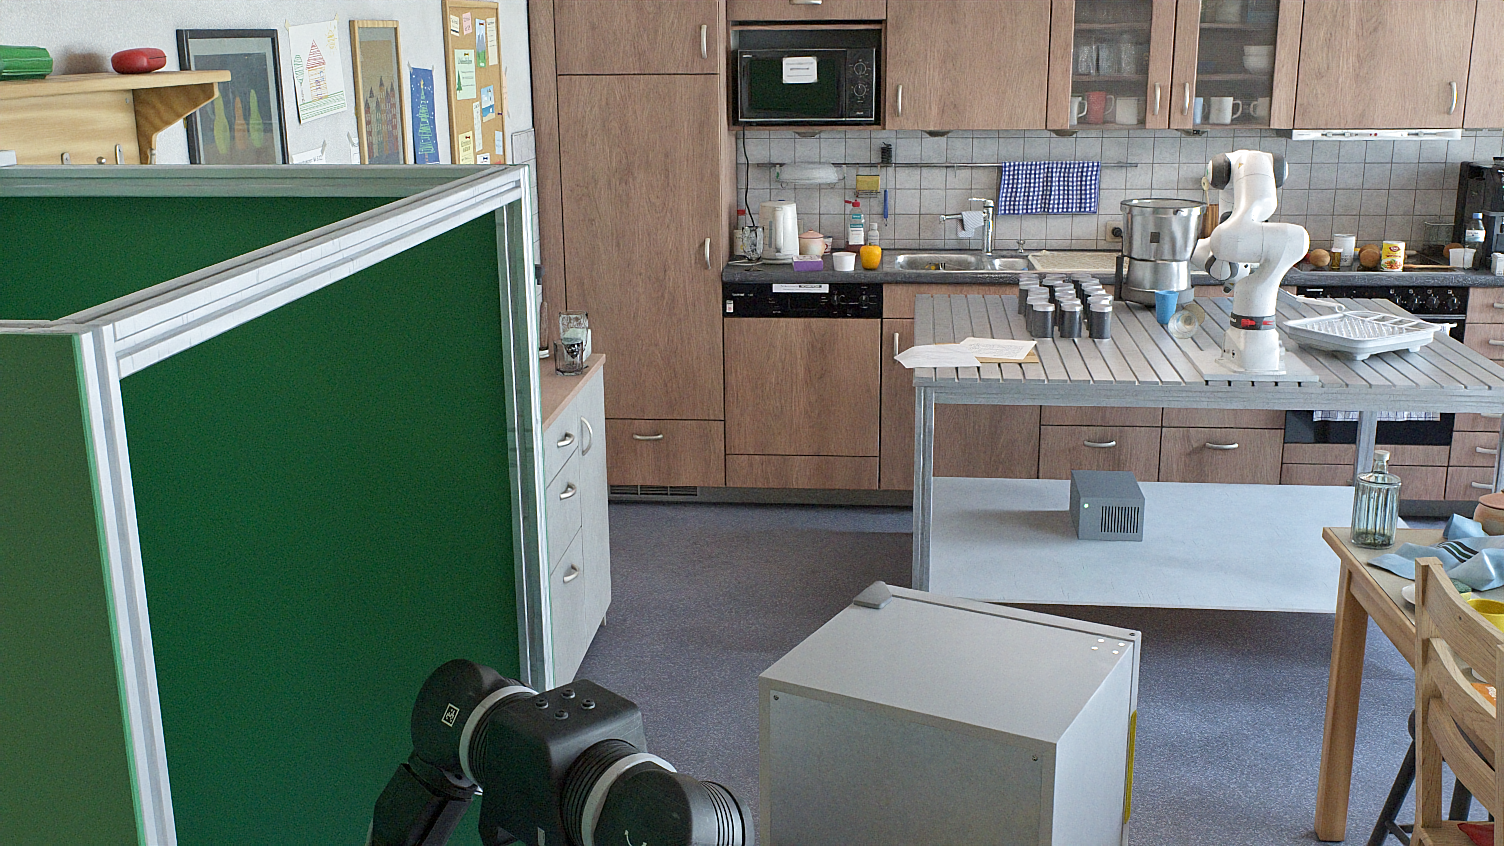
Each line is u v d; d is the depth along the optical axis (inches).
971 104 217.24
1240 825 137.08
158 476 64.34
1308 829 136.29
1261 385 155.27
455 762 55.39
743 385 221.85
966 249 235.66
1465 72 209.82
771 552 209.53
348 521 64.03
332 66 137.52
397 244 43.73
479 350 61.44
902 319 217.02
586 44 210.82
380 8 150.41
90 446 27.14
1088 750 87.91
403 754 66.78
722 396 222.60
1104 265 219.30
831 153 233.92
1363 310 193.26
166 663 66.72
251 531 64.60
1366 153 226.46
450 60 172.29
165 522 64.88
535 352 60.83
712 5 207.81
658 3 208.42
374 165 59.44
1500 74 209.46
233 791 68.14
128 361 28.45
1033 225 233.96
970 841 85.79
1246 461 217.81
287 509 64.16
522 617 63.14
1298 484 217.99
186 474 64.19
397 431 62.73
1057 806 83.23
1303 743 152.55
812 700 88.94
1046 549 182.58
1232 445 216.55
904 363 165.91
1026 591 169.11
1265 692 164.25
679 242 217.06
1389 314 190.45
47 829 29.31
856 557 207.24
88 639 28.10
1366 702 161.60
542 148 215.30
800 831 91.68
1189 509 197.09
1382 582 116.86
